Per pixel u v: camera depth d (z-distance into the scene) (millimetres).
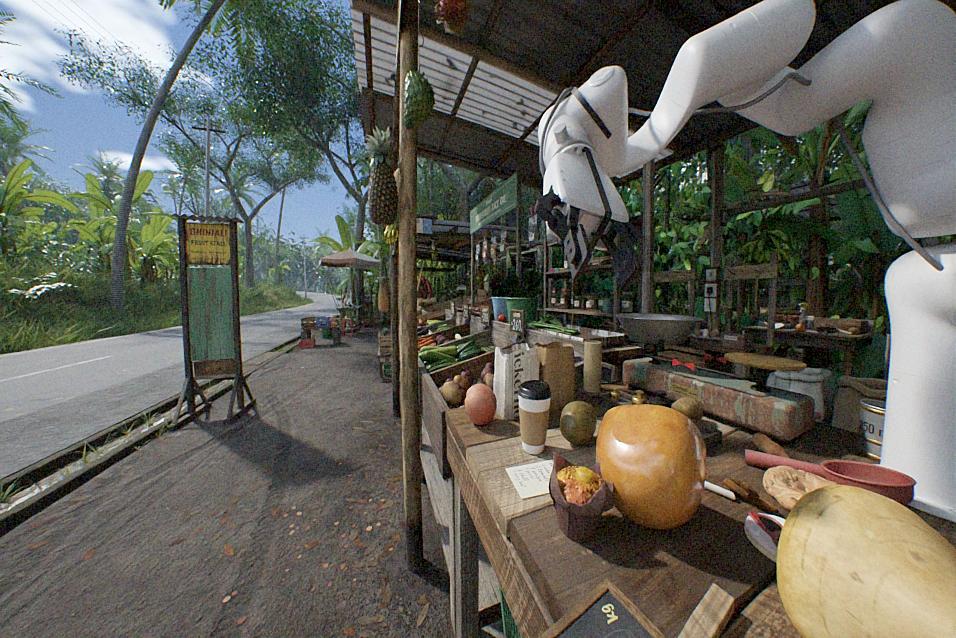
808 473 369
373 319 12167
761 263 1763
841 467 381
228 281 2693
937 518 314
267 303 21611
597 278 5723
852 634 163
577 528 315
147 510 1446
